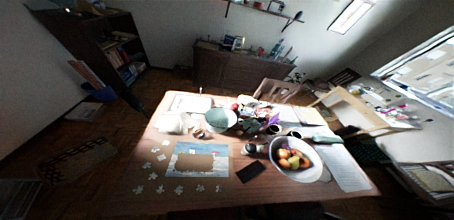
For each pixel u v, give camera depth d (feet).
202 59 5.595
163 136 2.042
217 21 5.307
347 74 7.048
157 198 1.442
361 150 5.416
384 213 4.052
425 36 4.800
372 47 6.346
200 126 2.355
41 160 2.879
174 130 2.037
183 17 5.145
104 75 4.702
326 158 2.436
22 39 2.903
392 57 5.587
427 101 4.710
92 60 4.110
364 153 5.283
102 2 4.180
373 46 6.312
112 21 5.013
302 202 2.480
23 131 3.163
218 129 2.003
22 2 2.816
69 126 3.943
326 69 7.853
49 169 2.972
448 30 4.416
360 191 2.073
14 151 3.037
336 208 3.848
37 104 3.346
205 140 2.143
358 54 6.904
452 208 3.811
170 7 4.836
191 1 4.689
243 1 4.728
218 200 1.563
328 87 7.820
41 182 2.614
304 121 3.093
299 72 8.023
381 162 5.412
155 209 1.379
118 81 5.002
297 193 1.832
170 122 2.116
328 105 8.115
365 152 5.258
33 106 3.274
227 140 2.253
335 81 7.571
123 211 1.315
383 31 5.851
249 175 1.856
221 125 2.430
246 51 6.071
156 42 6.048
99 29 4.642
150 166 1.667
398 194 4.679
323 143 2.734
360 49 6.660
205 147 2.040
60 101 3.868
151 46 6.222
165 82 6.726
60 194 2.804
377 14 5.223
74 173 3.118
